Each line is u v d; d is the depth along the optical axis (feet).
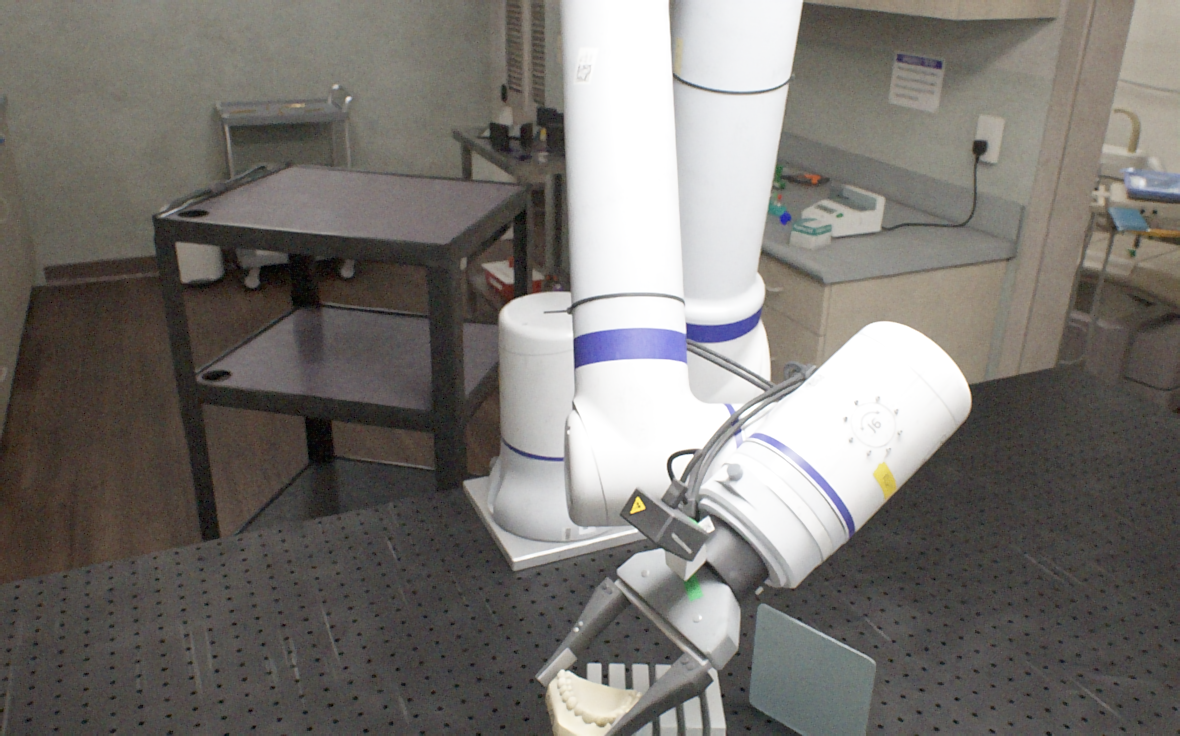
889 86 9.825
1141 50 15.476
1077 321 12.298
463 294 15.874
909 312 8.470
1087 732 3.341
